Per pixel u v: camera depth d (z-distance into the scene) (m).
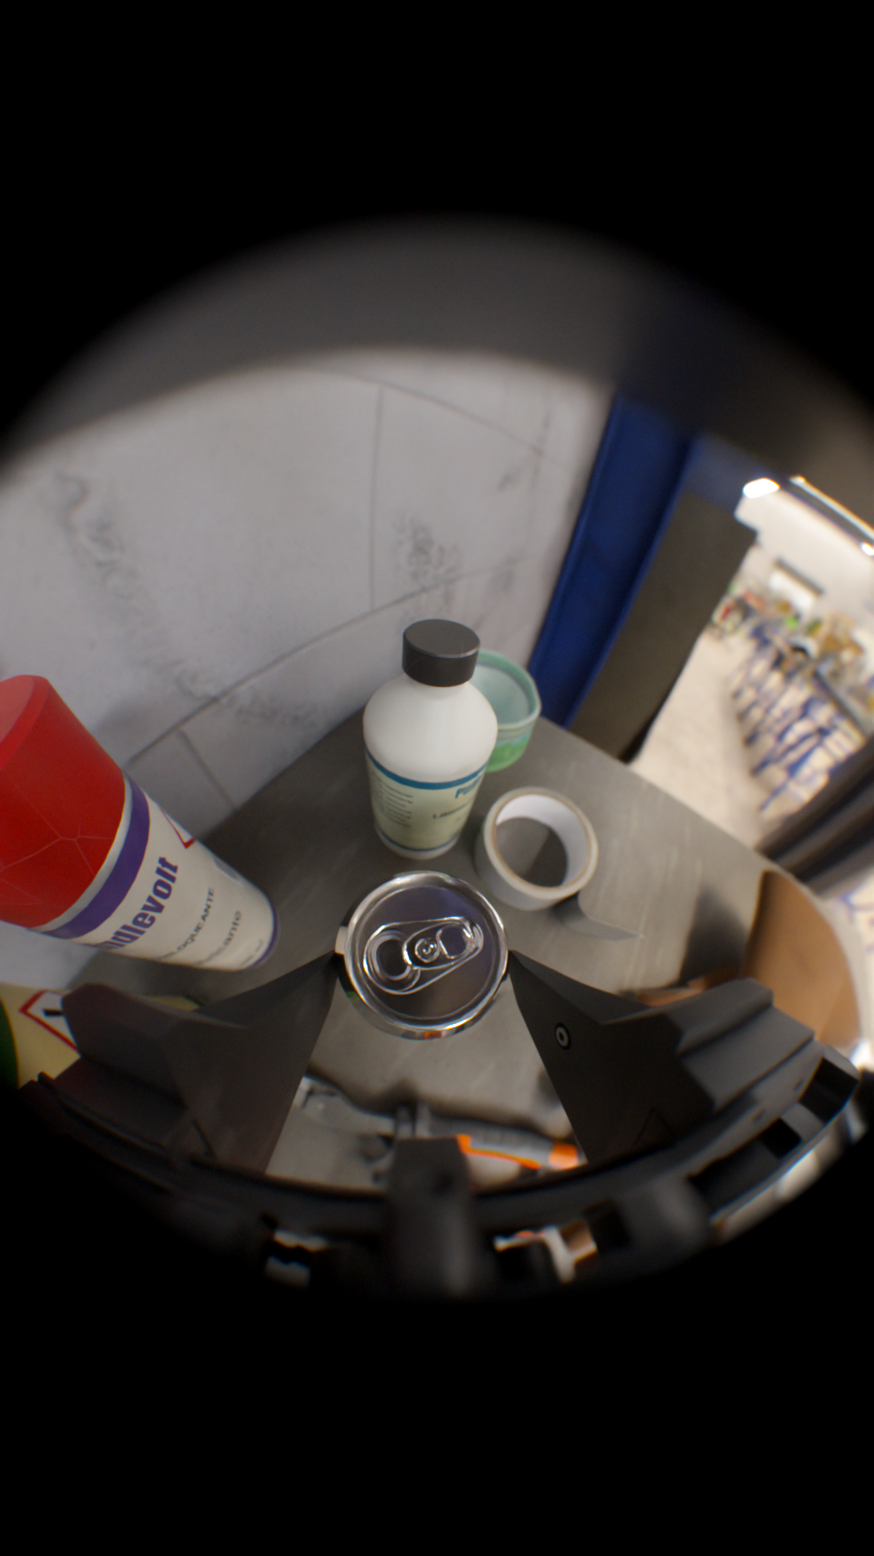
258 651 0.189
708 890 0.237
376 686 0.349
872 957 0.802
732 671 3.205
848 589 7.074
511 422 0.241
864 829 0.242
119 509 0.067
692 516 0.646
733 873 0.252
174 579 0.111
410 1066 0.138
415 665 0.124
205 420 0.071
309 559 0.181
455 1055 0.146
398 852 0.228
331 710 0.300
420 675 0.126
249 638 0.177
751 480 0.468
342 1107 0.105
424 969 0.085
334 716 0.309
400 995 0.079
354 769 0.279
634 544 0.693
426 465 0.205
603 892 0.232
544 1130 0.112
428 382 0.140
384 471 0.178
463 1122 0.108
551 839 0.260
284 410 0.095
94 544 0.067
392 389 0.128
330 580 0.209
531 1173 0.091
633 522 0.652
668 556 0.779
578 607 0.928
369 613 0.270
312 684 0.257
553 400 0.263
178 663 0.139
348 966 0.080
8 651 0.052
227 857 0.205
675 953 0.197
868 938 0.897
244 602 0.158
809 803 0.394
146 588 0.100
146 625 0.110
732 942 0.201
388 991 0.080
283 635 0.201
